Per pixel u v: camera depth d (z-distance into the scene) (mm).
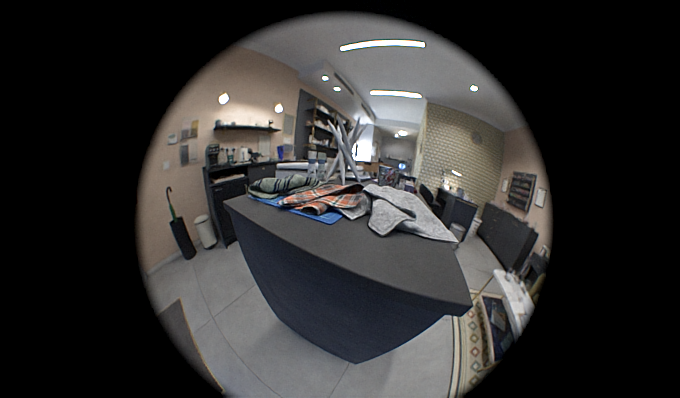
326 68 1208
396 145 5623
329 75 1362
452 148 1988
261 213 219
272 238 172
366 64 1157
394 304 130
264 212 225
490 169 1611
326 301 194
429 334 563
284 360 406
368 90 2103
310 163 455
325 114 2192
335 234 181
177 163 524
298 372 360
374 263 134
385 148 5938
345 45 715
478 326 461
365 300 149
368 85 1879
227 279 784
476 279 953
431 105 1775
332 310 200
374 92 2112
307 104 1905
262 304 704
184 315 299
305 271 184
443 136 1984
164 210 488
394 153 5839
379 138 5327
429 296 93
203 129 661
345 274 128
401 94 1898
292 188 334
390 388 282
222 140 967
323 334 305
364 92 2229
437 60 534
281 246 167
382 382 325
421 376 305
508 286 353
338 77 1545
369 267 128
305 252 145
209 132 754
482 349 263
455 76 654
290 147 1979
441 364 332
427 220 238
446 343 459
